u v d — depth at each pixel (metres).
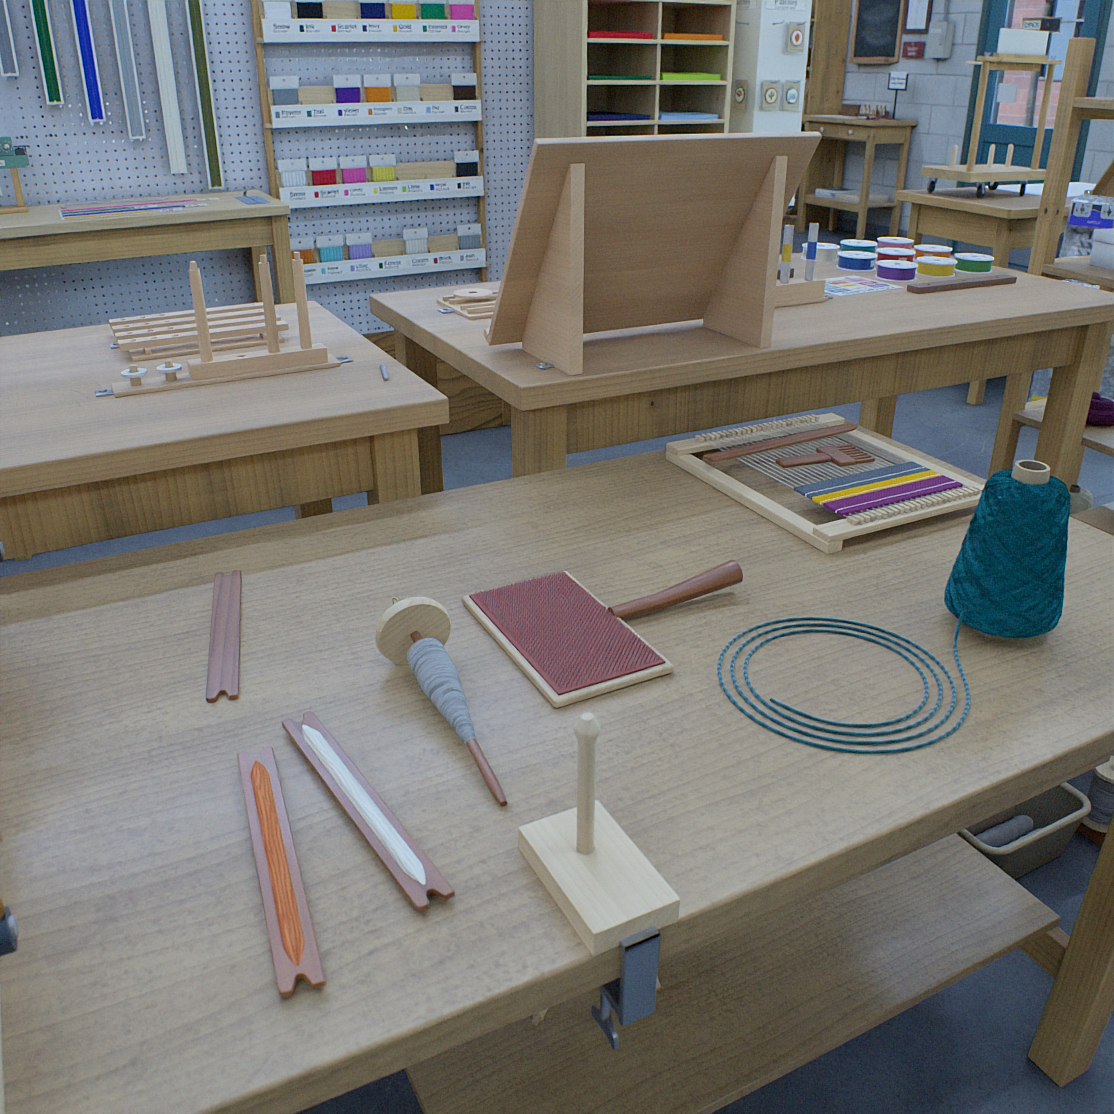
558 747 0.814
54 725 0.836
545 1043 1.152
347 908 0.657
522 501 1.264
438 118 3.129
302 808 0.745
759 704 0.868
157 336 1.449
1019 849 1.602
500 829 0.726
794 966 1.252
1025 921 1.312
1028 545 0.905
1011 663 0.925
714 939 0.808
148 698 0.873
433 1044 0.586
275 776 0.763
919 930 1.302
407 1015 0.582
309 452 1.258
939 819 0.751
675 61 3.453
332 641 0.961
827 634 0.973
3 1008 0.579
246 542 1.157
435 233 3.339
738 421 1.563
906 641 0.958
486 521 1.209
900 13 7.157
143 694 0.878
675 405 1.494
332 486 1.292
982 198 3.897
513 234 1.291
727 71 3.219
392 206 3.236
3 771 0.780
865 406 2.434
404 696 0.878
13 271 2.803
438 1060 1.131
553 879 0.657
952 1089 1.324
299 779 0.776
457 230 3.325
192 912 0.652
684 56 3.402
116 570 1.093
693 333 1.552
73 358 1.435
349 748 0.811
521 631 0.955
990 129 6.733
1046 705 0.864
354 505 3.098
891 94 7.433
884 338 1.561
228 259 3.068
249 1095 0.534
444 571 1.092
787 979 1.234
